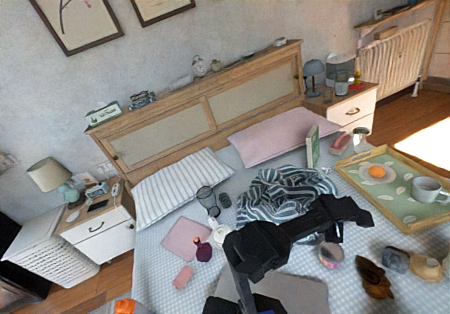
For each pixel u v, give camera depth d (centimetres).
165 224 112.7
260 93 154.5
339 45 174.1
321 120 127.2
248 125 161.9
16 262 134.6
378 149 100.8
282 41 143.5
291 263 76.4
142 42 132.5
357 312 60.0
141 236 111.3
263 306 60.2
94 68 131.7
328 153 116.2
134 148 144.6
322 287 65.9
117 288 148.6
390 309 58.3
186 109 142.0
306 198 85.5
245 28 146.4
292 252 79.2
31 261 138.1
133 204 159.5
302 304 64.1
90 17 118.5
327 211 47.9
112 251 157.1
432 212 73.9
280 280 71.3
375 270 65.2
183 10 128.9
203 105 143.9
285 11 148.7
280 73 151.5
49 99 132.6
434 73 207.8
